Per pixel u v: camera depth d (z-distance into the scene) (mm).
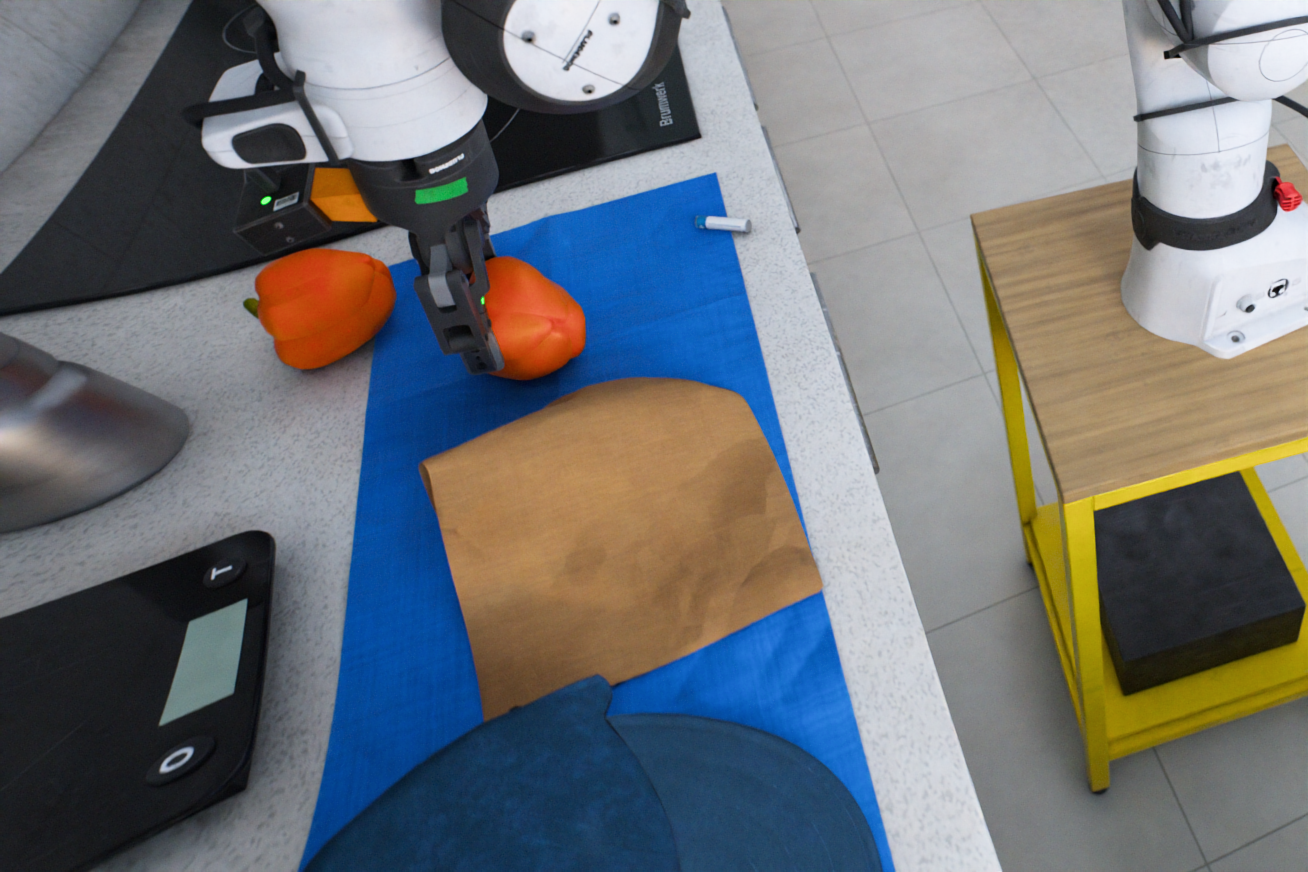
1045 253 995
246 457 635
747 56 2662
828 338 690
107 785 475
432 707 511
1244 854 1258
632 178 828
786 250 757
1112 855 1263
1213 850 1263
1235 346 883
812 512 590
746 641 534
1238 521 1311
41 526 607
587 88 441
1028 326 924
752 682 517
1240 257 848
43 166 875
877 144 2362
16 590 579
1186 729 1244
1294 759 1337
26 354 588
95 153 890
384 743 498
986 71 2569
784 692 511
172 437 637
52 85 945
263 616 527
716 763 469
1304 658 1282
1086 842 1276
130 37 1042
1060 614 1337
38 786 480
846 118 2442
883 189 2240
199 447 643
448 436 640
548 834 432
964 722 1390
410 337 706
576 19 419
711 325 702
